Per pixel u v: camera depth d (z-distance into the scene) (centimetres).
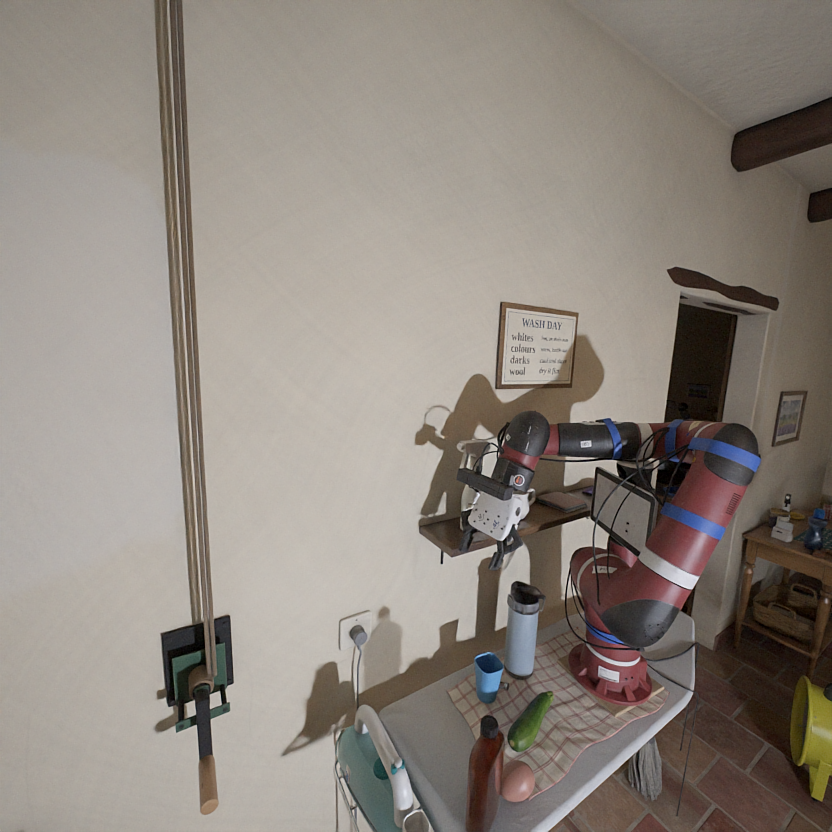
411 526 101.0
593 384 132.6
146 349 66.0
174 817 80.0
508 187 101.3
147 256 64.2
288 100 71.6
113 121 59.5
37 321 58.4
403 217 87.1
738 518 223.9
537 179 106.1
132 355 65.1
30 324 58.0
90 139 58.4
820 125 136.7
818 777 150.7
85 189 59.0
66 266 59.2
